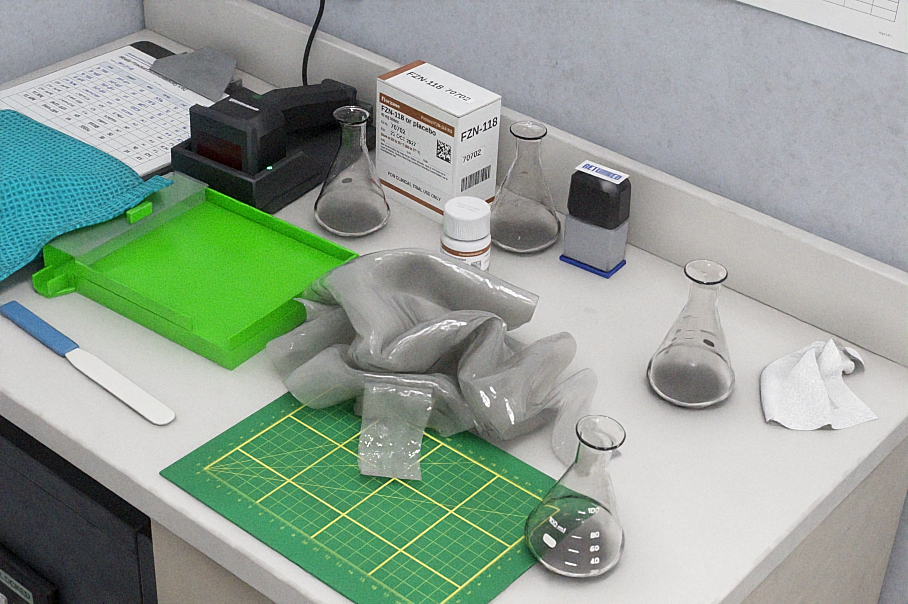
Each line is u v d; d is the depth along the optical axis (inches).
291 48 59.49
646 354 47.29
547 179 53.66
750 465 43.16
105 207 49.96
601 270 50.76
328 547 39.62
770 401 45.03
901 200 46.17
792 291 48.84
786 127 47.73
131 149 55.91
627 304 49.48
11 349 46.17
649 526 40.93
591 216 49.83
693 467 42.99
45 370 45.39
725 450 43.66
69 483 49.70
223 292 47.83
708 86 48.99
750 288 49.87
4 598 55.43
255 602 41.11
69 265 49.71
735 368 46.88
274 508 40.75
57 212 52.11
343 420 43.88
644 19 49.53
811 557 44.05
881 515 48.11
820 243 47.70
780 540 40.77
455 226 48.39
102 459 42.37
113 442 42.85
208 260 49.27
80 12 62.53
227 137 51.77
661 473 42.73
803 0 45.47
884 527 48.94
